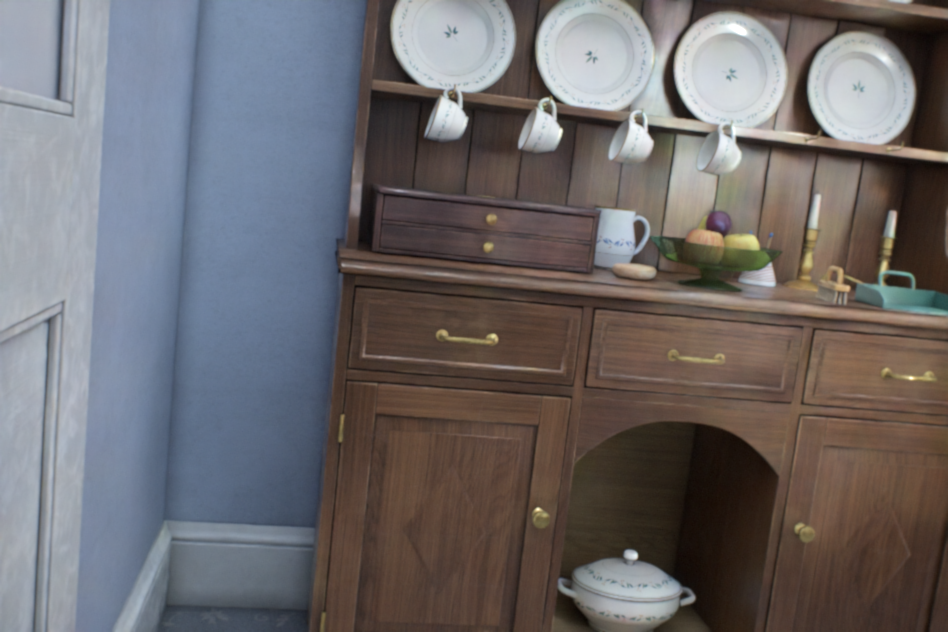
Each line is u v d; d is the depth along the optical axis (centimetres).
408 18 197.4
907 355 181.8
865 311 178.0
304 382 212.7
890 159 214.6
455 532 173.8
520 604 177.9
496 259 181.5
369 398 167.6
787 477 182.5
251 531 215.2
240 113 201.8
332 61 202.9
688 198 215.0
